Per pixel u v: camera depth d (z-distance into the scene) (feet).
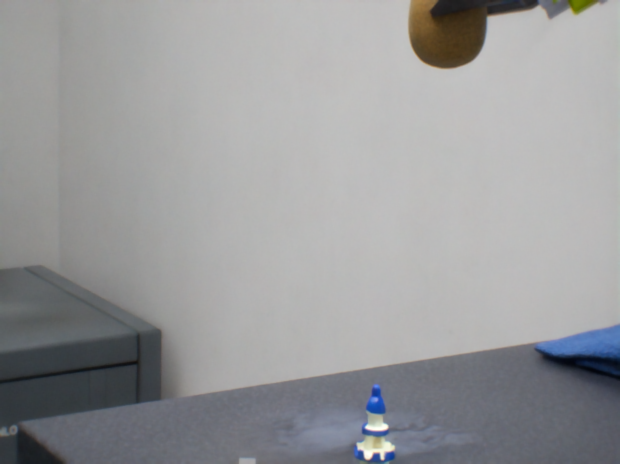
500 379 3.935
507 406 3.742
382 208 6.249
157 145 7.742
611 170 5.197
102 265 8.309
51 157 8.654
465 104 5.793
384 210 6.239
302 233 6.729
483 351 4.155
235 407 3.670
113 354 7.432
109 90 8.132
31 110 8.562
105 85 8.166
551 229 5.451
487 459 3.407
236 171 7.145
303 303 6.752
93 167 8.332
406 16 6.054
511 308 5.646
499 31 5.617
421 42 3.371
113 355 7.433
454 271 5.899
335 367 6.580
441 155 5.925
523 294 5.589
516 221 5.598
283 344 6.901
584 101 5.283
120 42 8.003
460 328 5.889
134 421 3.557
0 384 7.173
